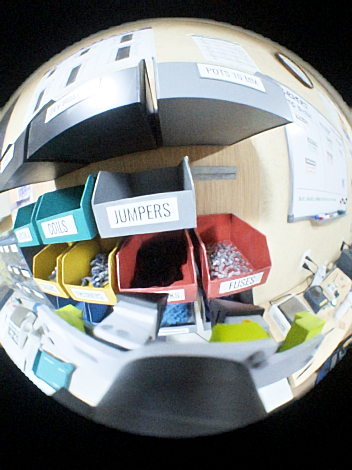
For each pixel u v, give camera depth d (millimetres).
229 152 261
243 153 262
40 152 80
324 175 275
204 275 184
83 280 202
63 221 121
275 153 269
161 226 132
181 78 61
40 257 190
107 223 127
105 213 123
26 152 67
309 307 319
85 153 164
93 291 159
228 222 308
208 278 160
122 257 187
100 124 91
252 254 218
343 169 248
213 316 85
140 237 309
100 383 141
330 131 180
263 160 278
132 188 270
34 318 271
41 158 100
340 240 443
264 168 286
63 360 165
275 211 330
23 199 246
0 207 170
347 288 210
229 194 296
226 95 68
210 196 296
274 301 453
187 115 109
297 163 267
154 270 224
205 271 175
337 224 383
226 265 235
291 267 426
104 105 66
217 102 78
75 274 195
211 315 90
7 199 212
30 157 71
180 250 306
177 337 355
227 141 216
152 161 263
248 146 255
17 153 58
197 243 221
